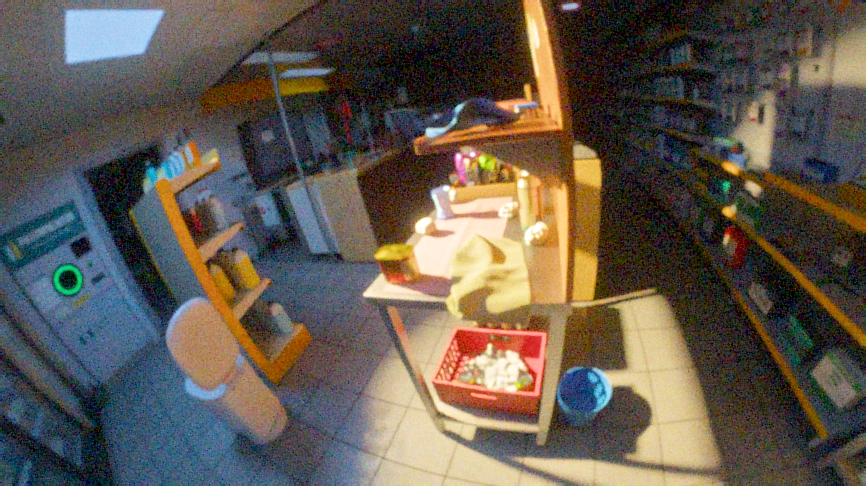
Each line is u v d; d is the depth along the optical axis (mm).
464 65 9502
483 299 578
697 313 1176
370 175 2509
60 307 987
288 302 2339
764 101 830
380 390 1350
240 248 3289
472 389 897
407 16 2552
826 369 350
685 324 1155
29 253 756
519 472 821
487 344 1178
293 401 1323
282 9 1512
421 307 647
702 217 1578
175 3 774
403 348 780
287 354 1591
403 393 1312
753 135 1020
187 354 741
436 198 978
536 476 785
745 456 448
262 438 1017
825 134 460
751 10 603
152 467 758
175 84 1743
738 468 431
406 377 1407
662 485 549
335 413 1236
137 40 819
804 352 475
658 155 2341
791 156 715
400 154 3043
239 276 1411
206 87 2303
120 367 1463
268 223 3028
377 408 1244
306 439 1088
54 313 924
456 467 901
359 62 4196
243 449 1001
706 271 1424
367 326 1862
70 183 1119
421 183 3545
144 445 879
